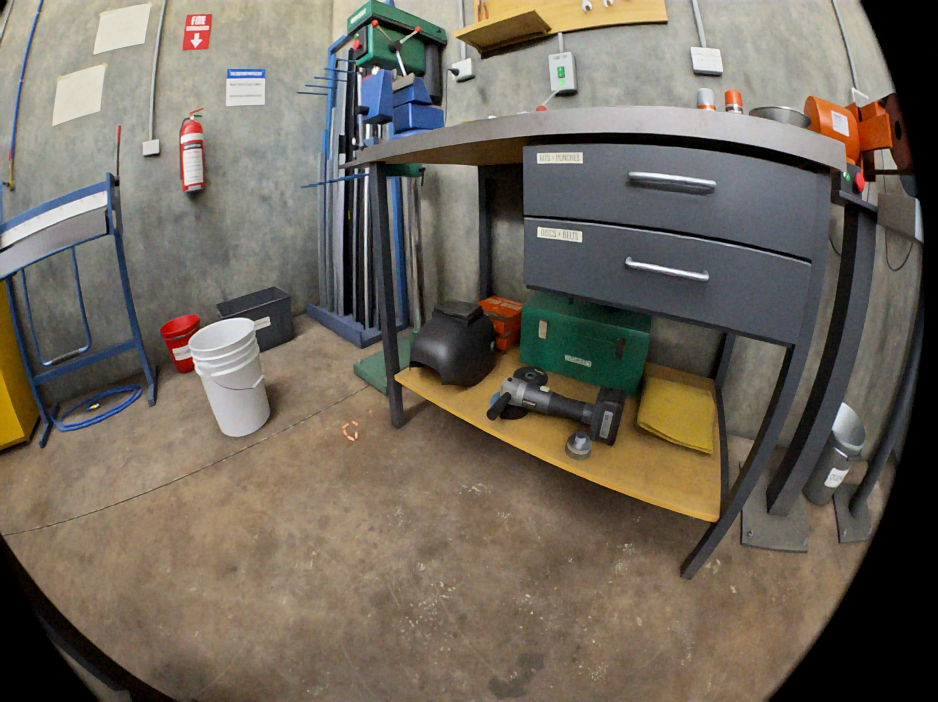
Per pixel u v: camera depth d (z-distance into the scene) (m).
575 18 0.884
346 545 0.662
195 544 0.539
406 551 0.655
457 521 0.740
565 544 0.617
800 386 0.492
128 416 0.955
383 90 0.696
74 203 0.712
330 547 0.650
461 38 1.113
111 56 0.830
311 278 2.326
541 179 0.534
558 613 0.446
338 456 0.984
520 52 1.112
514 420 0.810
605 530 0.621
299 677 0.303
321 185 2.142
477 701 0.285
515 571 0.575
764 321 0.279
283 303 1.777
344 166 1.270
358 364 1.488
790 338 0.239
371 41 1.077
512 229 1.354
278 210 2.039
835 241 0.338
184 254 1.557
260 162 1.870
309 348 1.765
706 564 0.385
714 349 0.795
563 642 0.375
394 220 1.828
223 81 1.527
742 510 0.445
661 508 0.616
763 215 0.261
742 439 0.691
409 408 1.243
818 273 0.193
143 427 0.924
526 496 0.793
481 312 1.038
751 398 0.675
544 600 0.486
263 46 1.669
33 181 0.551
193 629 0.303
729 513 0.325
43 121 0.516
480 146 0.688
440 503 0.803
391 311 1.022
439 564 0.617
